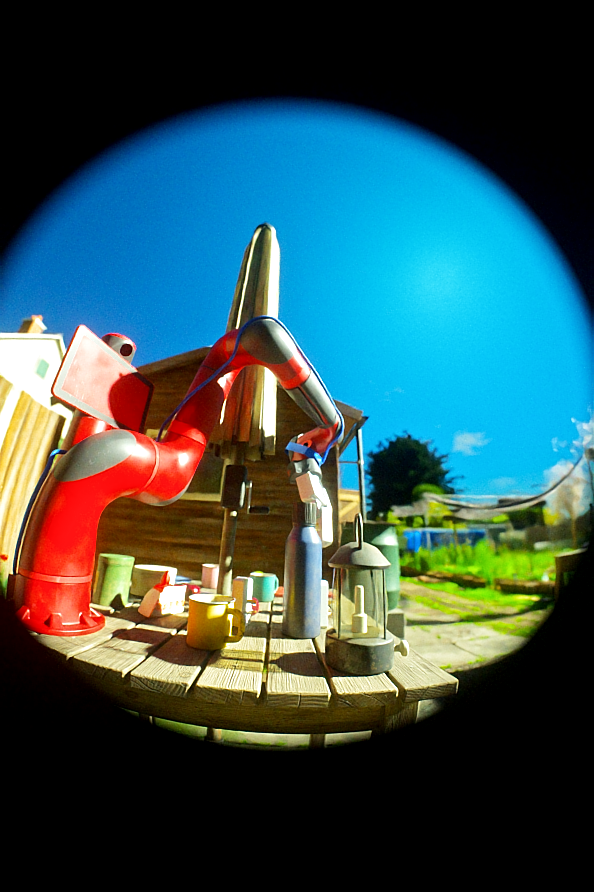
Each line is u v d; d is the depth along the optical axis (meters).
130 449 0.520
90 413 0.553
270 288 1.154
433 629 2.803
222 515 2.291
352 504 5.415
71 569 0.443
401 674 0.356
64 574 0.432
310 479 0.817
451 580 6.347
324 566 2.151
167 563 2.139
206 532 2.238
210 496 2.338
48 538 0.429
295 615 0.535
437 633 2.636
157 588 0.621
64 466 0.457
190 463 0.692
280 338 0.681
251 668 0.377
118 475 0.503
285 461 2.473
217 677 0.338
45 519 0.433
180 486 0.661
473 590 5.189
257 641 0.495
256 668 0.378
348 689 0.319
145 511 2.288
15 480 1.981
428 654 2.094
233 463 0.878
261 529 2.251
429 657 2.026
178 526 2.252
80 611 0.440
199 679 0.327
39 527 0.429
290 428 2.597
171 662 0.368
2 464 1.856
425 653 2.123
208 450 0.906
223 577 0.752
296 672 0.370
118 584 0.641
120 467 0.503
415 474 25.047
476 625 2.790
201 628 0.439
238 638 0.435
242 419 0.861
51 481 0.450
